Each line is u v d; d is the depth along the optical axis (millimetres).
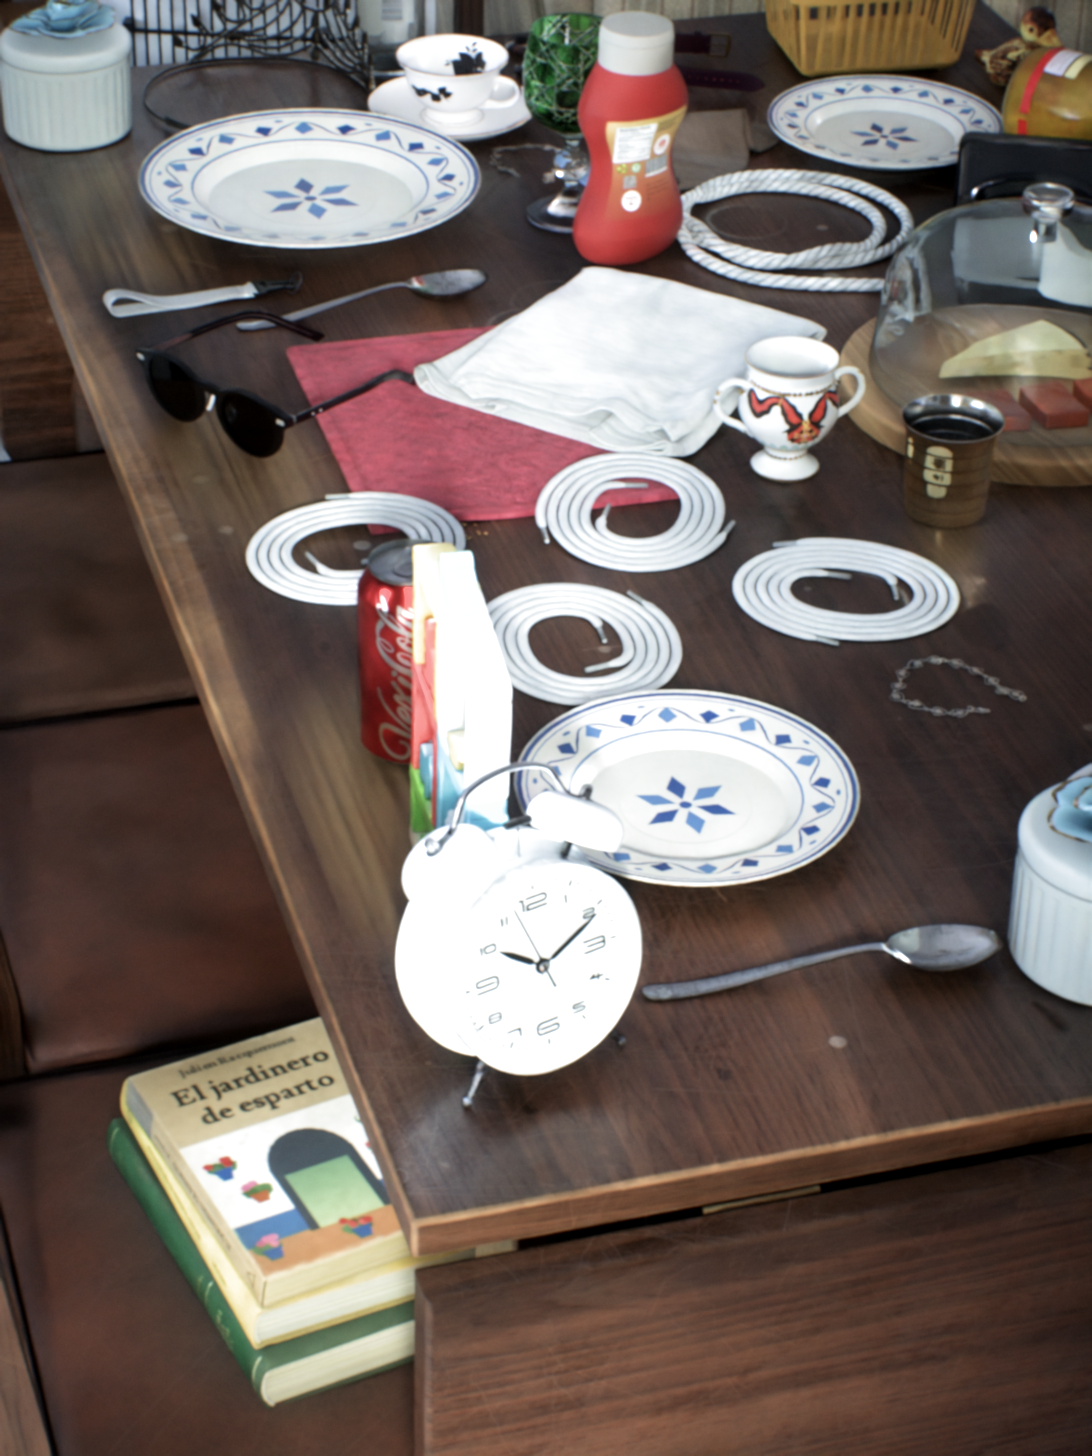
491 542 2002
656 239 2338
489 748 1536
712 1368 1543
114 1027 2050
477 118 2568
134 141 2527
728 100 2628
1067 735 1830
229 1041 2044
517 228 2404
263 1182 1802
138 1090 1867
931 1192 1533
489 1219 1482
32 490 2632
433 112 2553
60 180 2459
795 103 2582
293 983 2092
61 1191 1911
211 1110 1853
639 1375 1531
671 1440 1562
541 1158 1509
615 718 1803
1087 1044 1591
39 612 2465
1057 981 1616
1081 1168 1550
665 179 2329
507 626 1911
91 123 2497
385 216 2404
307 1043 1907
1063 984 1615
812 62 2694
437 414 2136
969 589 1966
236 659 1878
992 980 1634
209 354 2214
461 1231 1481
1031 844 1604
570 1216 1496
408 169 2463
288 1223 1773
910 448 2014
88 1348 1800
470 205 2437
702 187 2454
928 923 1674
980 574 1982
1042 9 2618
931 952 1647
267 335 2241
